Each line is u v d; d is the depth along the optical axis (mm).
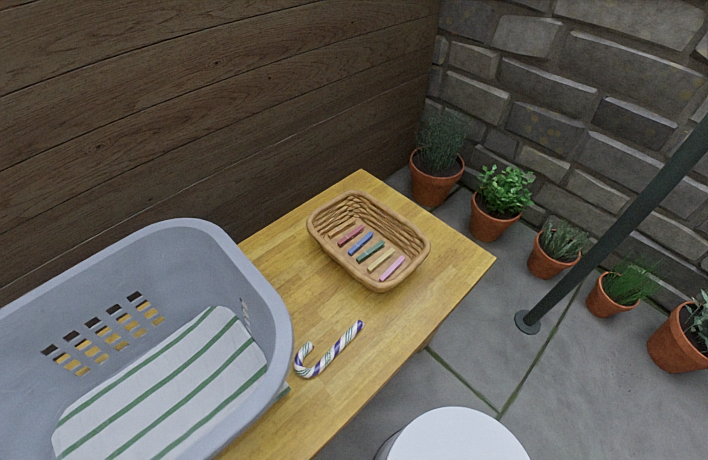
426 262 640
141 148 676
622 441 795
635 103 842
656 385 889
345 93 1028
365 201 684
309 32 802
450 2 1088
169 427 426
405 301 582
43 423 410
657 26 701
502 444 474
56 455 400
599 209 1096
